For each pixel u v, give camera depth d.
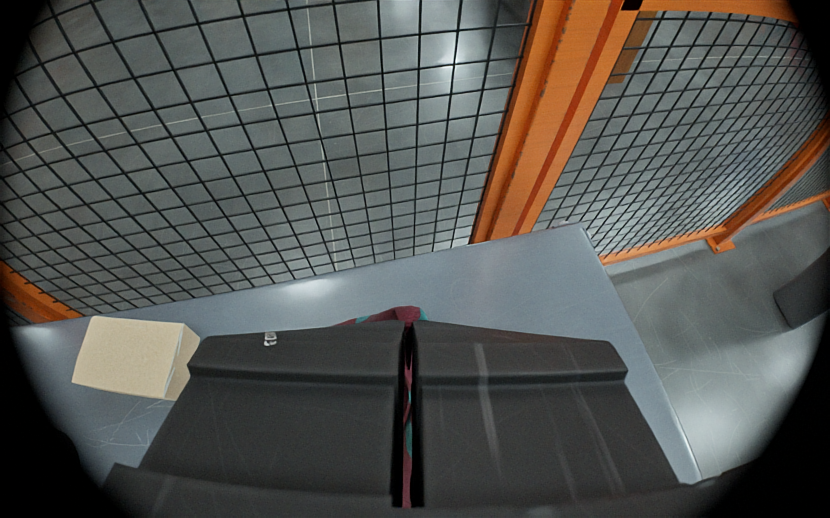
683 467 0.325
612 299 0.434
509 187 0.730
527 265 0.459
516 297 0.435
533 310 0.426
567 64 0.505
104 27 0.344
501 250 0.471
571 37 0.469
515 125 0.608
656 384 0.376
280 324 0.411
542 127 0.604
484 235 0.909
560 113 0.586
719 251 1.488
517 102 0.566
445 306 0.427
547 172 0.740
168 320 0.408
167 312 0.413
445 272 0.452
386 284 0.441
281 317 0.415
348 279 0.444
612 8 0.473
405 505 0.220
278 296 0.430
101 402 0.349
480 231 0.886
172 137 0.483
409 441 0.187
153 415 0.347
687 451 0.334
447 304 0.428
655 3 0.462
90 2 0.318
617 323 0.417
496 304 0.429
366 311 0.422
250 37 0.402
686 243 1.391
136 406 0.351
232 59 0.418
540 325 0.415
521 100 0.564
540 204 0.842
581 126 0.645
